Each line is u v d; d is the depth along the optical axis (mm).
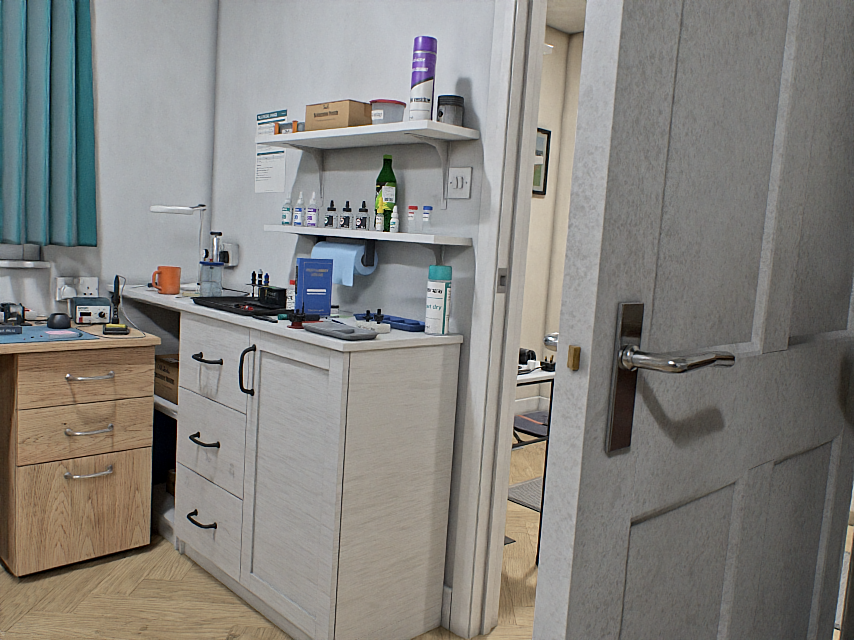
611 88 667
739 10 833
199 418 2315
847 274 1209
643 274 739
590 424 705
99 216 2787
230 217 2983
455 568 2090
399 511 1962
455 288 2078
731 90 843
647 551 840
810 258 1083
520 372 2406
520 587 2407
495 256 1960
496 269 1967
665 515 860
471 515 2043
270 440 2030
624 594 815
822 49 991
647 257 740
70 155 2524
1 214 2524
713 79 810
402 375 1908
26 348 2118
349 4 2388
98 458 2321
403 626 2028
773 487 1094
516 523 2952
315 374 1867
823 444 1231
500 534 2115
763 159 927
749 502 1011
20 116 2417
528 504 3162
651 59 700
